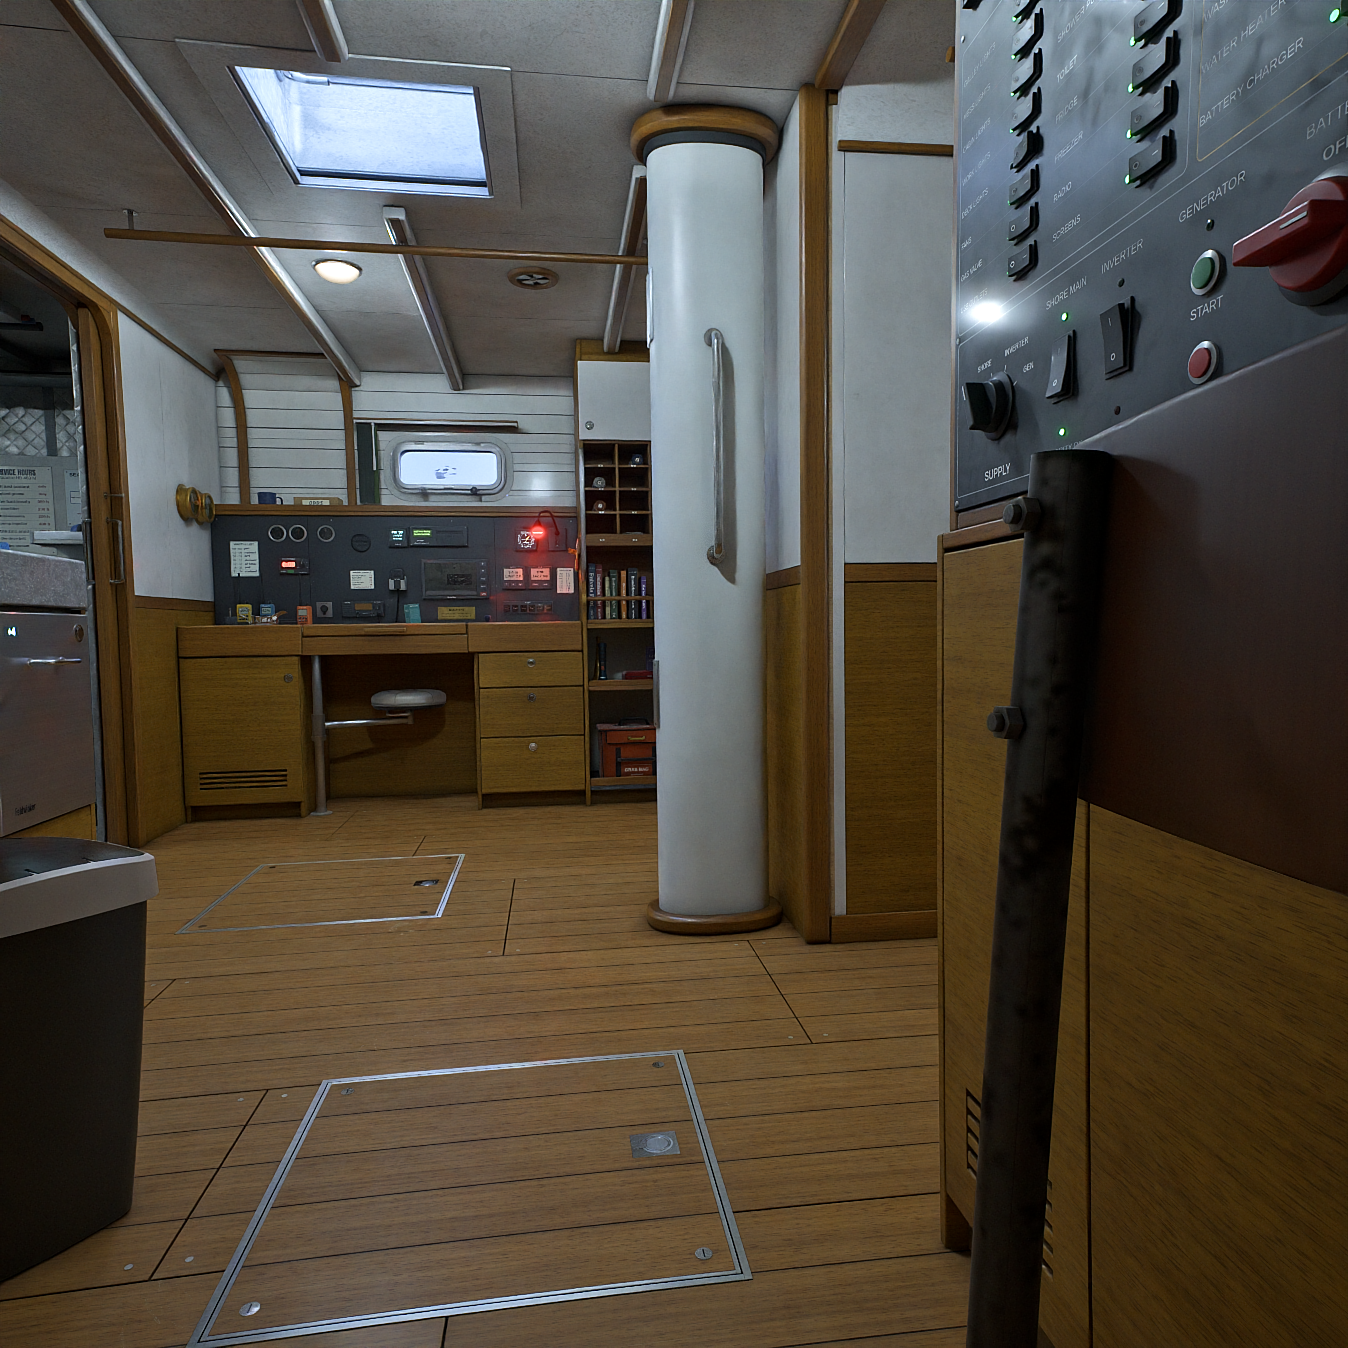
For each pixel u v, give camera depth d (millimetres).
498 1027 1851
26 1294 1150
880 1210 1264
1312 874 197
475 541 4446
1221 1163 690
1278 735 208
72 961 1197
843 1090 1582
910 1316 1076
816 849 2280
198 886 2937
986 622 1027
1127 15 790
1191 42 715
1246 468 220
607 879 2921
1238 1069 669
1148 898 761
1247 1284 671
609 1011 1917
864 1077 1627
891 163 2225
